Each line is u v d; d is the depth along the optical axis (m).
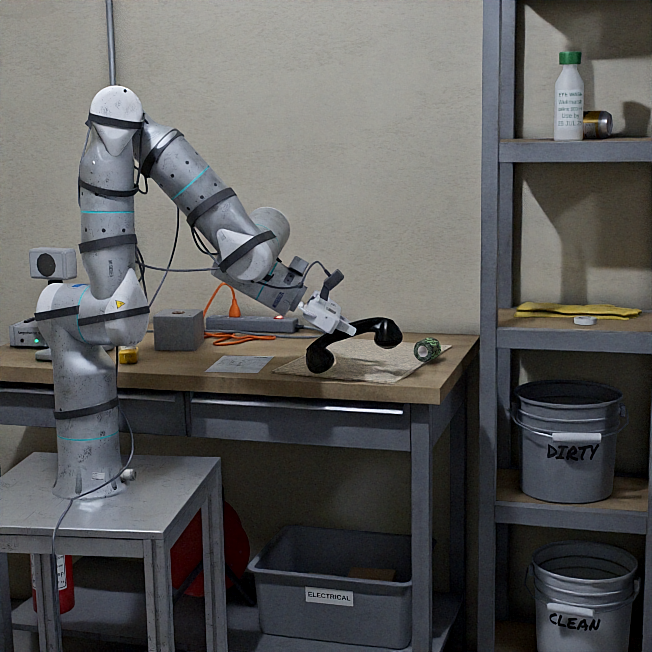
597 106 2.820
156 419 2.672
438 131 2.940
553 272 2.925
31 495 2.310
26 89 3.240
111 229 2.192
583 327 2.657
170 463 2.506
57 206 3.281
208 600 2.574
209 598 2.573
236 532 2.994
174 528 2.179
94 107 2.150
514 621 3.084
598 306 2.848
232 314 3.113
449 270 2.999
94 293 2.215
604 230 2.871
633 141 2.494
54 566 2.104
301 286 2.443
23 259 3.343
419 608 2.577
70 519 2.169
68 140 3.233
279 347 2.884
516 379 3.004
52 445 3.433
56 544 2.134
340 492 3.202
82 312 2.214
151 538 2.102
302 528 3.080
